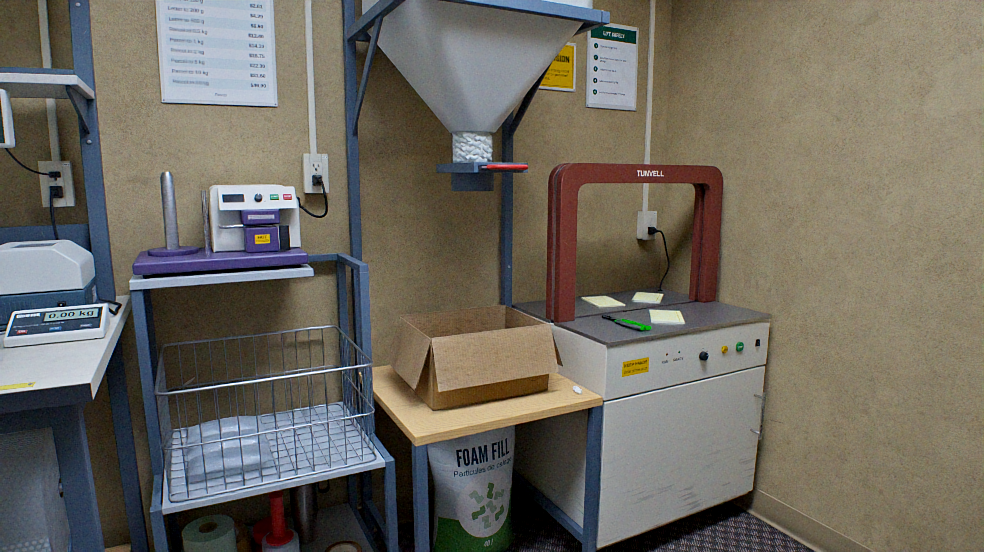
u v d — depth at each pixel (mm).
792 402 1924
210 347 1669
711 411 1864
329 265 1794
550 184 1793
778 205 1914
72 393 865
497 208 2033
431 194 1912
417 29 1371
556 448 1885
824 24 1713
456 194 1953
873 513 1697
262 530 1613
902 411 1605
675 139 2297
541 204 2114
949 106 1437
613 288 2333
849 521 1767
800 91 1806
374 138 1796
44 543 1042
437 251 1954
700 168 1995
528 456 2054
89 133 1365
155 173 1535
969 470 1457
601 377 1644
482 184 1579
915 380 1568
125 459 1514
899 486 1624
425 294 1959
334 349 1843
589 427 1654
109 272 1432
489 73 1452
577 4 1431
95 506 958
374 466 1456
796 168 1844
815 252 1810
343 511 1872
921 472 1567
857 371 1716
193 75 1533
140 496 1550
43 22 1355
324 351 1829
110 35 1435
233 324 1689
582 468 1762
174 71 1511
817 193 1787
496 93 1496
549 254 1831
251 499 1792
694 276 2137
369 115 1777
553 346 1641
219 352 1683
